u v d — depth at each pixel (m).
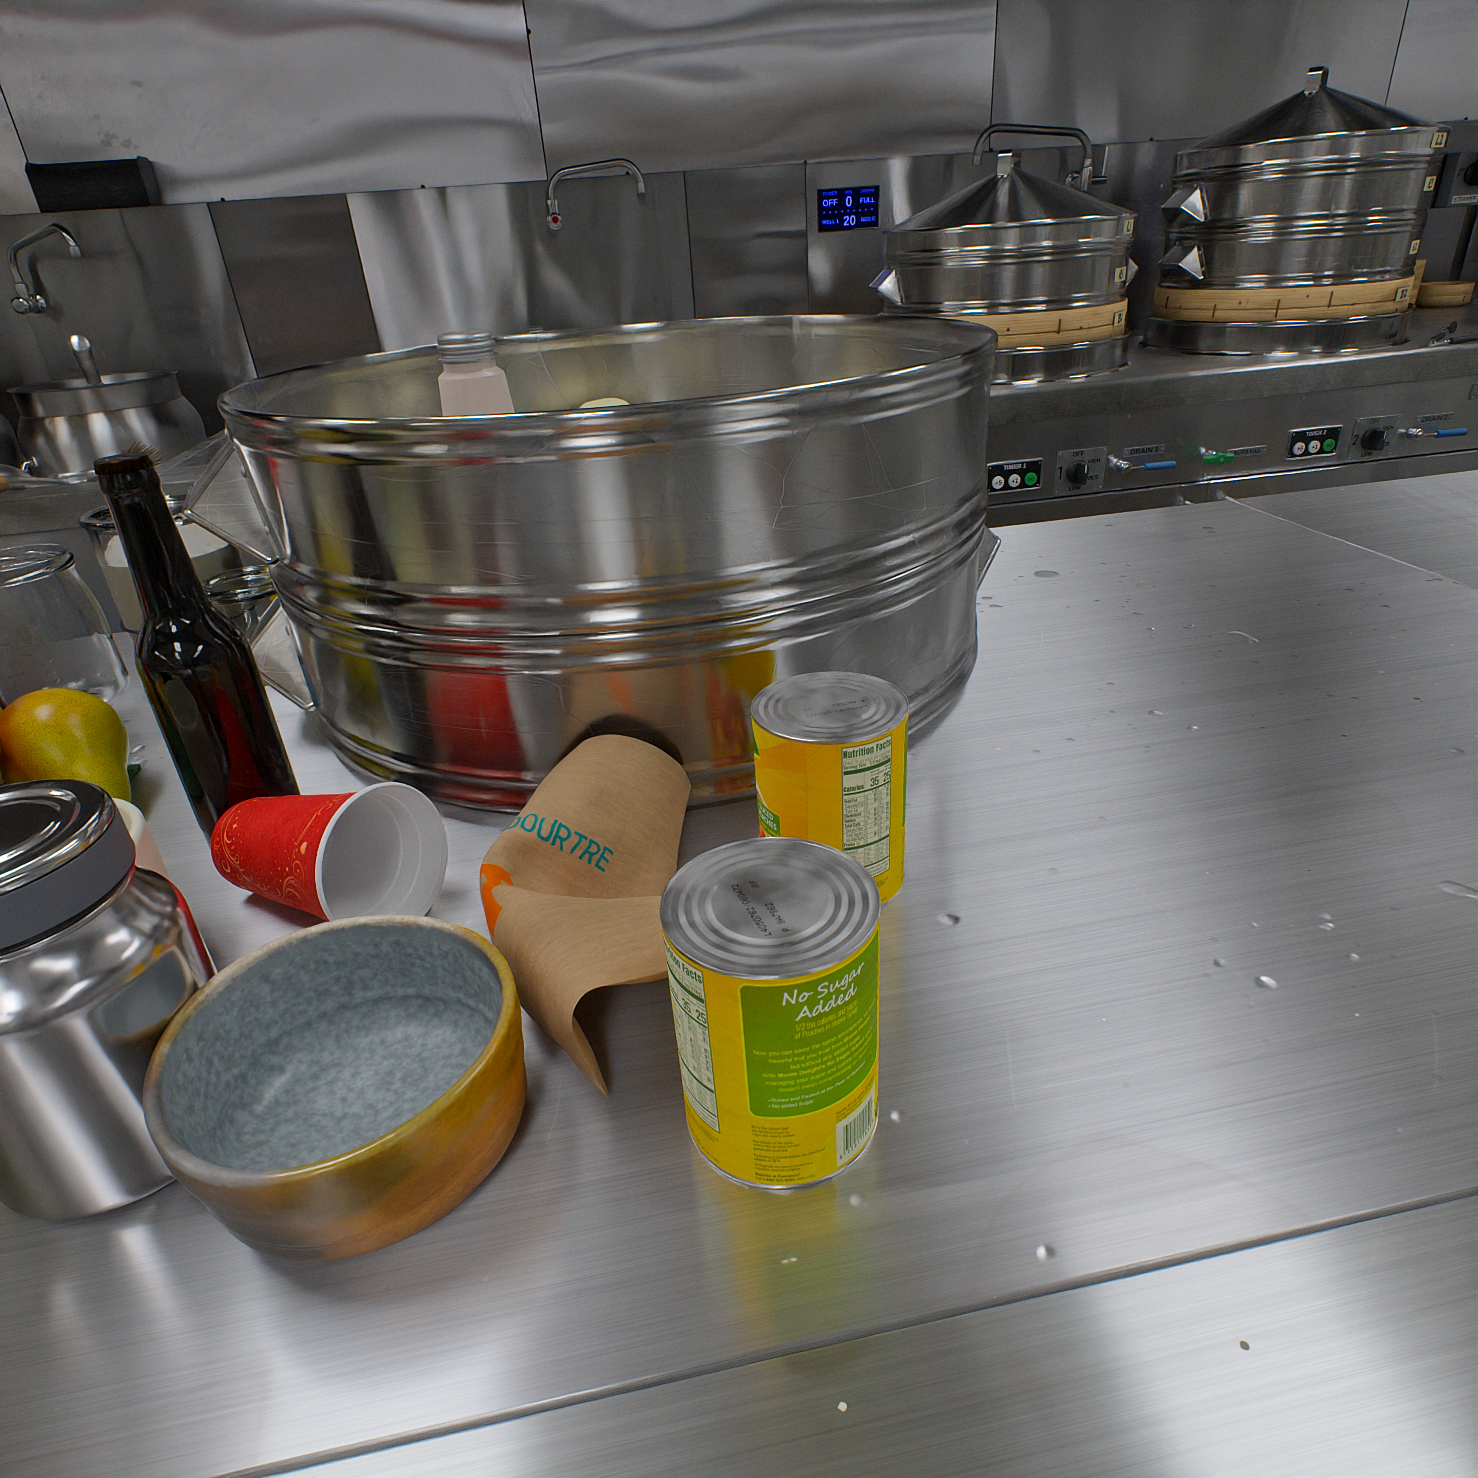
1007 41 2.340
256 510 0.562
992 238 1.817
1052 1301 0.295
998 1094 0.367
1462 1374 0.270
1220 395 1.917
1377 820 0.509
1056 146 2.471
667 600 0.487
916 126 2.391
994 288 1.860
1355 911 0.446
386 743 0.573
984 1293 0.299
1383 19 2.472
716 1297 0.304
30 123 2.076
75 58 2.039
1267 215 1.943
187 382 2.260
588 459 0.449
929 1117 0.359
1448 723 0.596
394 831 0.506
